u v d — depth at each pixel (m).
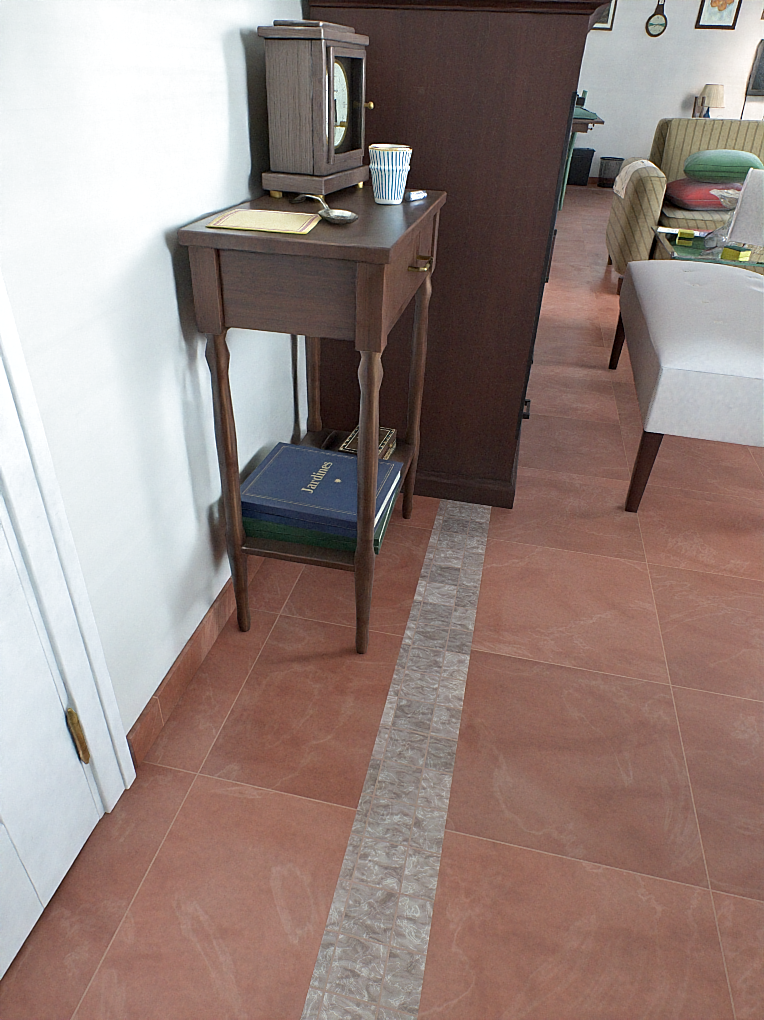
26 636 0.781
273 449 1.419
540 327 3.140
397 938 0.896
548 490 1.891
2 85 0.632
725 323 1.733
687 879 0.977
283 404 1.578
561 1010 0.833
